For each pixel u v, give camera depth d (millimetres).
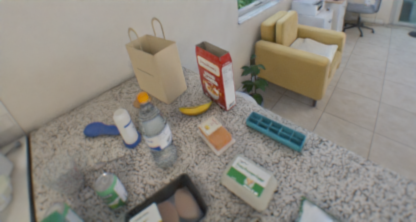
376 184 511
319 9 2564
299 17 2645
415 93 1854
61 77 941
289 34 2173
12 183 633
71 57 960
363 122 1672
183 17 1448
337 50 2116
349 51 2775
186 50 1537
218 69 794
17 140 827
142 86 1080
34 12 810
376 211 452
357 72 2321
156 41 1056
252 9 2250
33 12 807
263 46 2078
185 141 754
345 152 620
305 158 626
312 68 1738
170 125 838
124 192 554
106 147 760
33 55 837
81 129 862
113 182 518
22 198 582
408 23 3182
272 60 2040
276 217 486
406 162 1282
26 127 858
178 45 1468
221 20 1770
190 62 1595
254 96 1799
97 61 1061
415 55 2434
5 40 751
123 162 692
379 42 2878
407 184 491
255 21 2203
